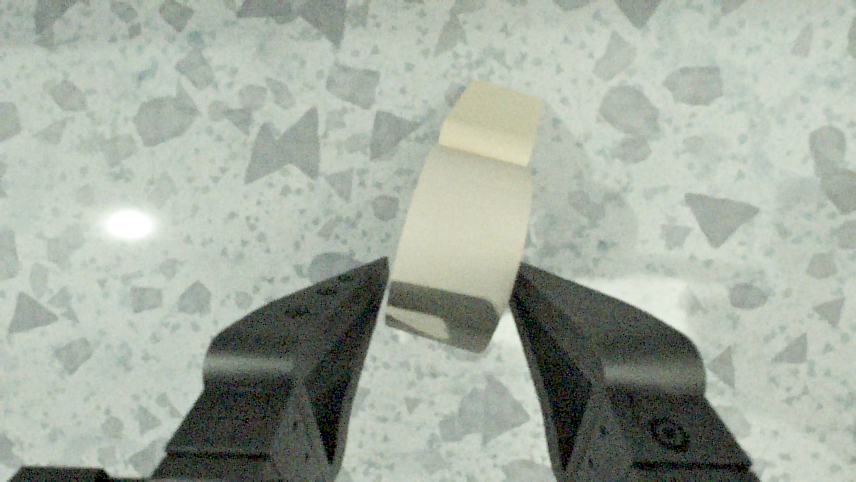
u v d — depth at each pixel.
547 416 0.100
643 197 0.188
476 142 0.149
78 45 0.208
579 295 0.094
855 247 0.182
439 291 0.116
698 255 0.187
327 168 0.199
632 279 0.190
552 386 0.101
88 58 0.207
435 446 0.199
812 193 0.183
